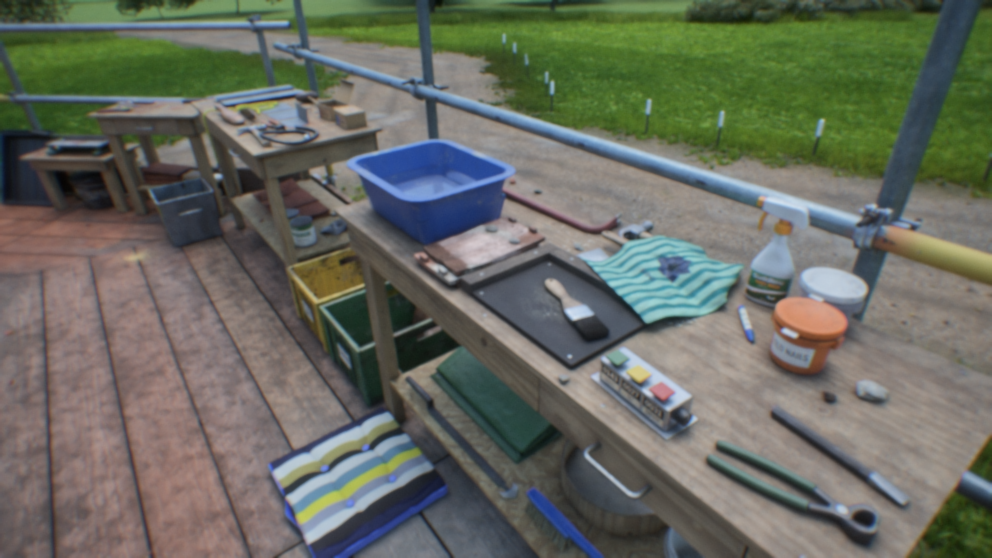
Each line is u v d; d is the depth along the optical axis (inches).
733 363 38.92
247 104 122.03
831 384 36.81
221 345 97.14
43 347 97.95
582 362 39.15
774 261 43.22
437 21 1576.23
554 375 38.30
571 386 37.29
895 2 1608.61
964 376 37.16
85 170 144.02
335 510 65.09
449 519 66.01
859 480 30.17
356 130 101.32
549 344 40.53
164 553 63.13
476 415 68.59
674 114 595.23
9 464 75.05
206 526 66.02
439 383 73.95
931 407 34.76
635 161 56.06
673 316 43.93
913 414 34.29
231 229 139.16
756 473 30.74
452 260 50.01
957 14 34.22
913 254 38.54
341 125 103.64
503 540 63.46
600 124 556.15
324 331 91.21
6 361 94.74
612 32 1249.44
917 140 38.12
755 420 34.19
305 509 65.45
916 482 29.97
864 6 1569.10
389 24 1558.99
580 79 768.22
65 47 1245.44
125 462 74.82
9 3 1591.98
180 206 127.85
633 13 1504.03
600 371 37.25
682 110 605.81
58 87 818.60
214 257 126.19
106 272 121.32
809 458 31.55
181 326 102.53
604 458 36.69
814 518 28.24
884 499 29.10
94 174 155.50
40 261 126.64
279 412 82.37
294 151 95.22
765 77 750.47
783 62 838.08
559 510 56.93
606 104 639.33
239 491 70.30
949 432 32.96
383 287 68.45
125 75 889.11
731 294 46.67
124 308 108.42
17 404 85.33
